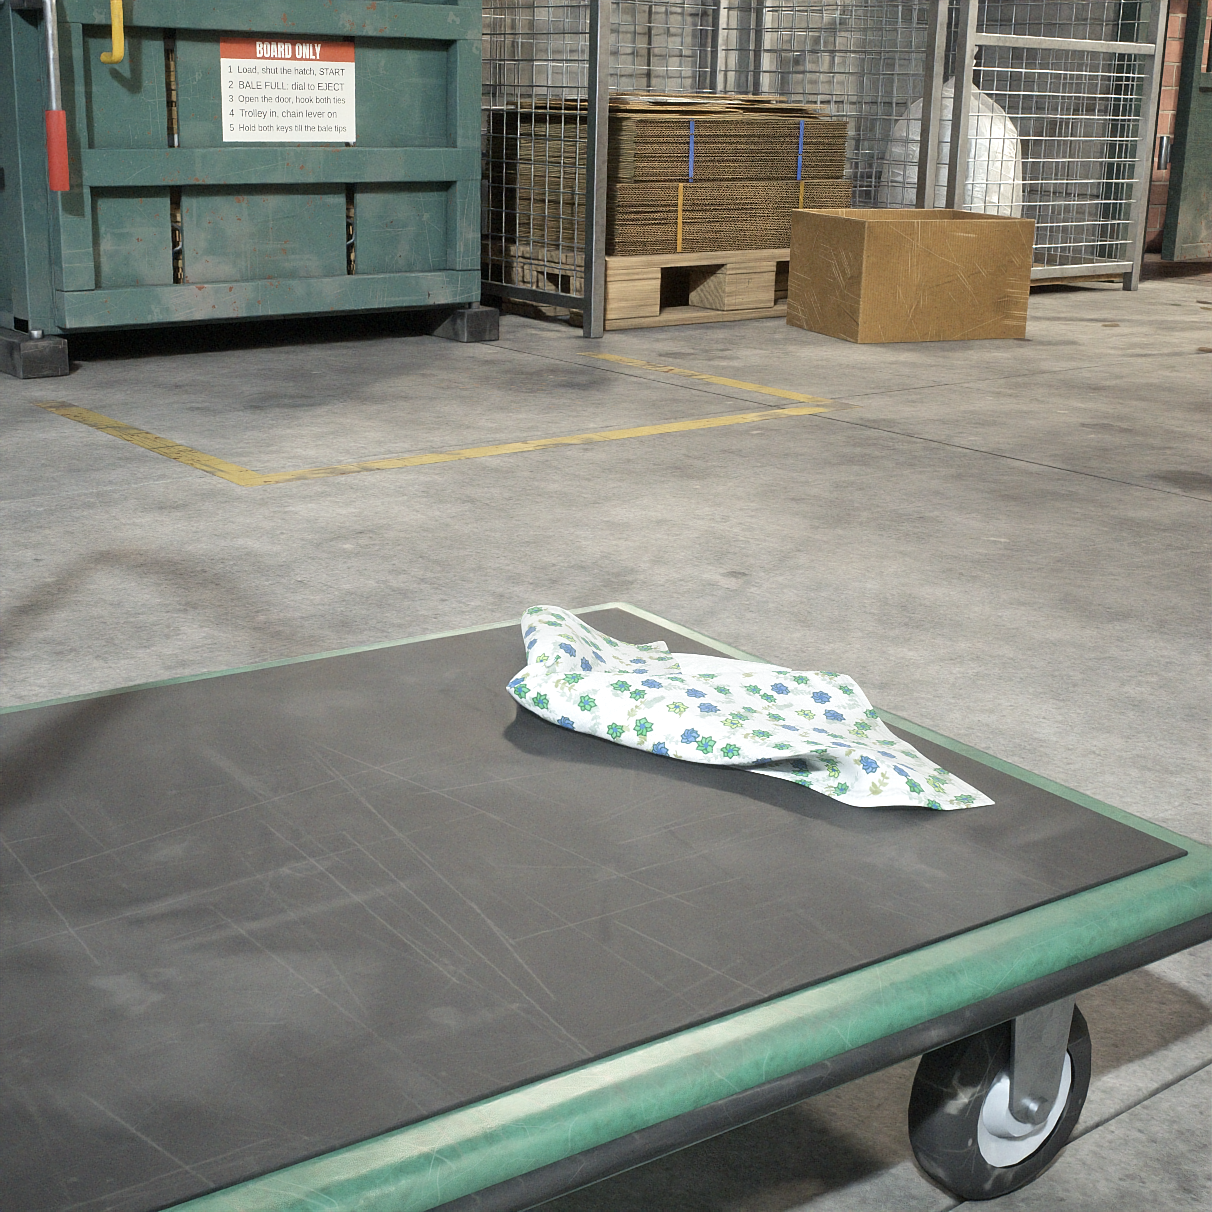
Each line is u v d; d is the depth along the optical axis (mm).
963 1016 651
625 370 3076
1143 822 795
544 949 660
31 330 2843
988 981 663
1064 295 4453
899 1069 892
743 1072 597
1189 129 4731
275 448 2350
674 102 3680
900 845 760
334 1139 537
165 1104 553
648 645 1014
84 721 879
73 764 824
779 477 2255
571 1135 558
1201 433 2637
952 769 847
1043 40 4158
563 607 1668
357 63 3118
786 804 800
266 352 3171
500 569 1792
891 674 1500
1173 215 4798
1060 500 2169
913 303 3507
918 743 880
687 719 850
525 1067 580
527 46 4101
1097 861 749
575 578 1767
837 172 3974
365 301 3197
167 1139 535
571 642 946
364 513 2009
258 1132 540
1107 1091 876
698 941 669
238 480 2155
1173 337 3712
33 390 2732
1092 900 716
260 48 2995
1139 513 2112
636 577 1777
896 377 3081
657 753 849
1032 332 3727
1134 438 2583
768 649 1559
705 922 684
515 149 3856
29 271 2851
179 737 861
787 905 701
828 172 3955
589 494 2133
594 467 2285
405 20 3115
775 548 1904
